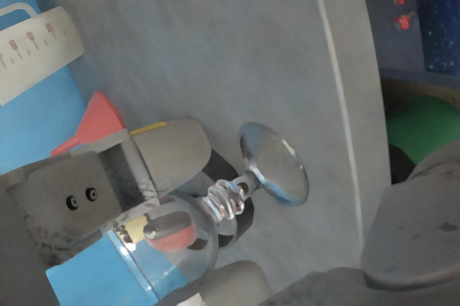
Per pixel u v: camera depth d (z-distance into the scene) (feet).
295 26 0.661
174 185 0.408
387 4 2.553
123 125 2.089
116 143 0.391
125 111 1.950
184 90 1.227
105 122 2.105
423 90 3.201
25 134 2.604
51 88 2.600
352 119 0.672
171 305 0.383
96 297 3.129
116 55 1.618
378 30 2.754
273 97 0.836
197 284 0.420
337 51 0.617
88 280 3.060
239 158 1.136
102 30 1.601
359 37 0.634
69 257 0.306
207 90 1.093
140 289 3.282
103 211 0.331
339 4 0.597
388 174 0.770
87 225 0.309
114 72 1.767
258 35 0.769
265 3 0.698
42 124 2.633
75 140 2.180
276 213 1.099
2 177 0.299
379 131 0.719
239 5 0.769
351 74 0.645
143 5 1.153
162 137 0.409
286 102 0.803
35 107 2.588
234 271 0.423
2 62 1.799
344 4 0.602
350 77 0.645
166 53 1.197
